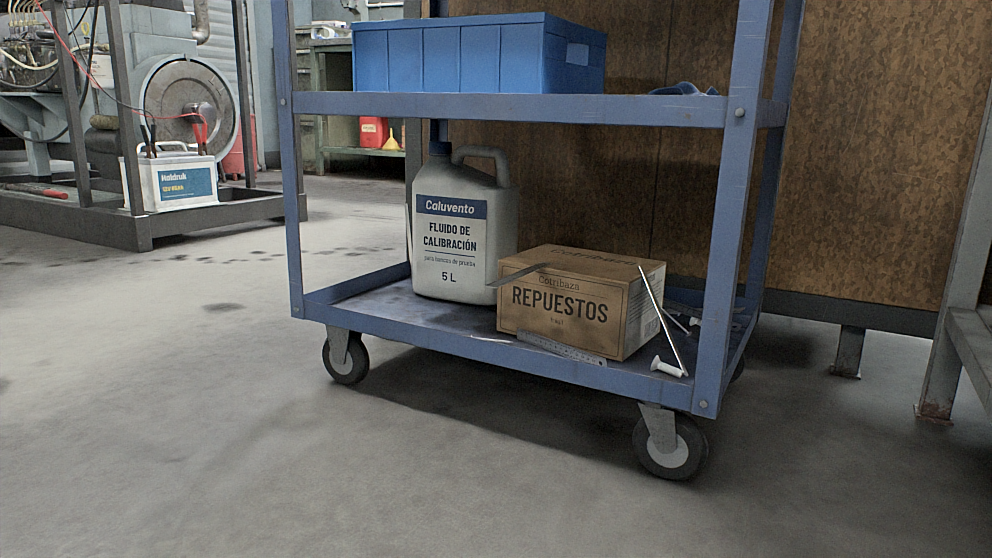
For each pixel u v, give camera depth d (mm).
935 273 1032
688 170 1187
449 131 1422
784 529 750
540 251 1054
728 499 805
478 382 1132
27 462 848
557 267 949
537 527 742
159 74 2273
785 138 1037
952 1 946
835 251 1096
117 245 2070
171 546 695
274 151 4785
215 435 929
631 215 1260
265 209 2452
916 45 978
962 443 960
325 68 4392
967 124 969
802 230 1114
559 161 1309
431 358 1235
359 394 1073
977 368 750
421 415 1005
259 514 753
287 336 1333
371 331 993
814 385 1155
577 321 934
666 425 815
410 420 988
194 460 863
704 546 717
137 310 1474
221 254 2038
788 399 1095
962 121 972
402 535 722
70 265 1857
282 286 1697
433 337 934
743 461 895
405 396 1070
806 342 1374
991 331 867
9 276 1727
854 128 1042
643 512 775
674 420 809
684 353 950
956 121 975
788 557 702
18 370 1134
